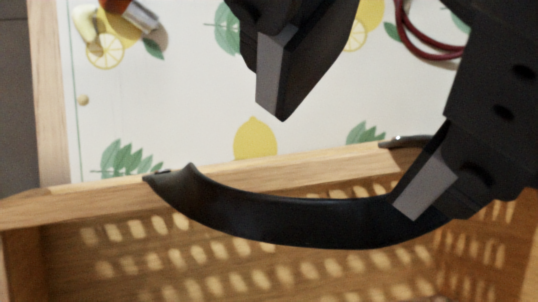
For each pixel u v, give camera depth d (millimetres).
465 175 109
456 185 132
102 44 544
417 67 572
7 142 1353
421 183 130
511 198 109
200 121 552
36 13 539
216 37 554
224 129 554
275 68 133
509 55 72
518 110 78
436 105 573
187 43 551
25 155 1356
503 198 110
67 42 541
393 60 570
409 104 571
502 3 62
